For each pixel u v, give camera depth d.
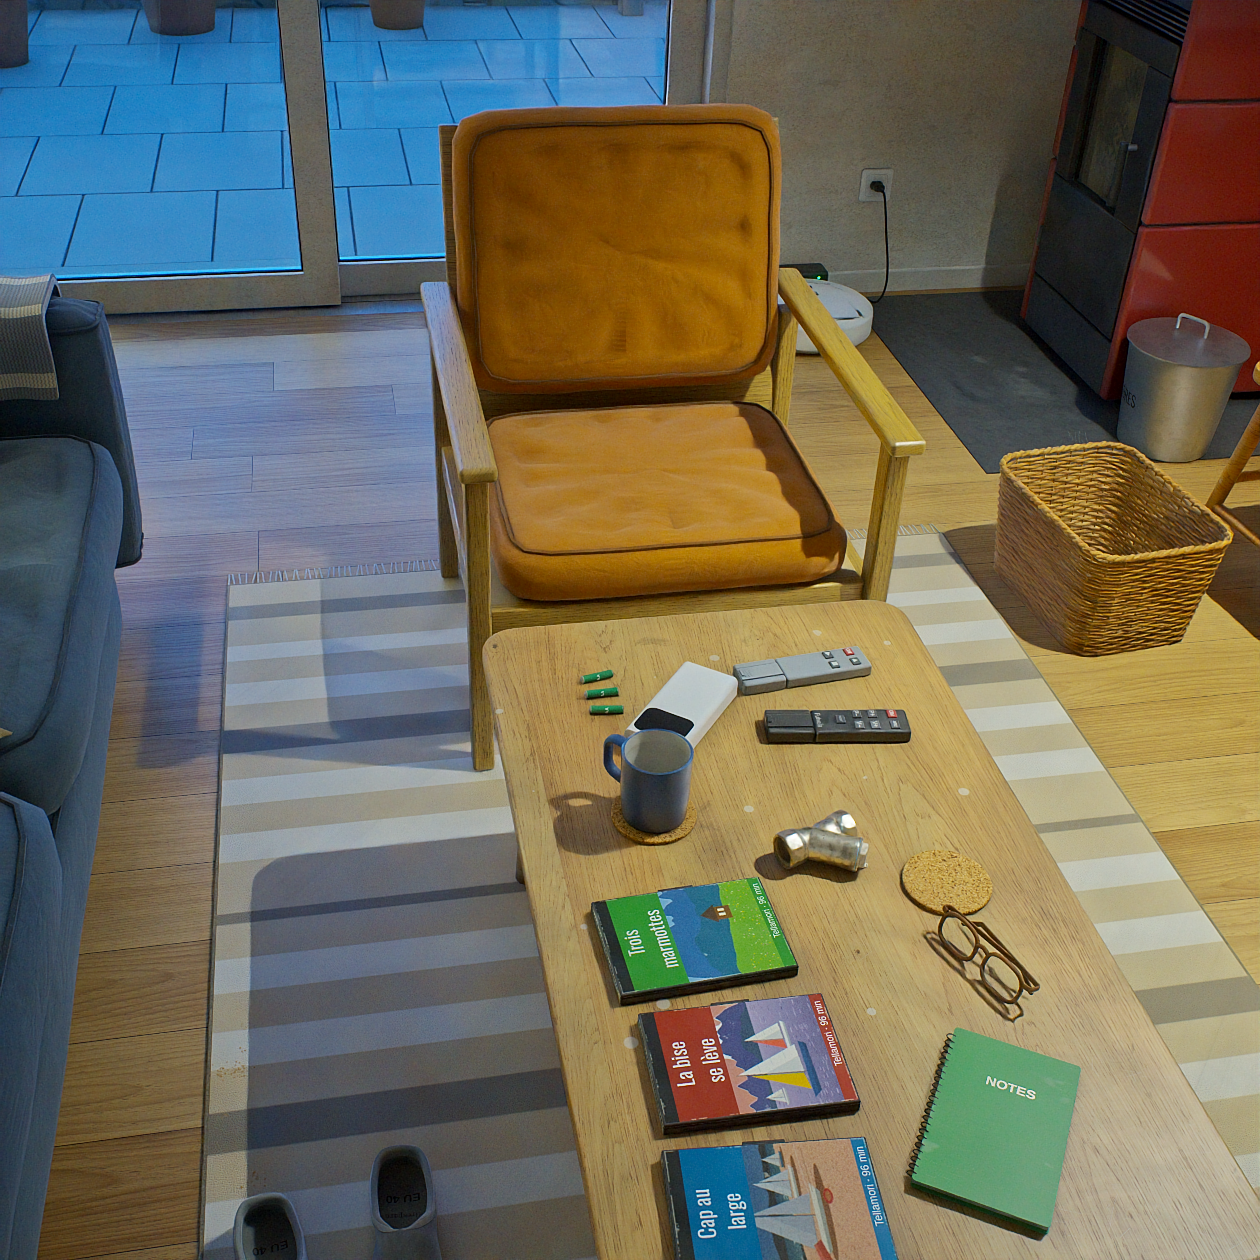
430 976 2.082
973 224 4.133
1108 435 3.504
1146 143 3.299
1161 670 2.749
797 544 2.331
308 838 2.299
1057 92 3.960
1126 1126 1.413
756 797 1.778
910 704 1.937
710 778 1.803
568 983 1.533
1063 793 2.447
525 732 1.863
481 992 2.062
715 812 1.754
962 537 3.111
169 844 2.287
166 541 2.991
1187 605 2.755
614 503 2.384
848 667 1.968
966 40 3.834
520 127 2.458
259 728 2.512
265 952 2.108
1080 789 2.457
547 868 1.668
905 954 1.582
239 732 2.502
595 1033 1.482
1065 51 3.900
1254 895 2.278
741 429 2.605
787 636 2.053
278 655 2.682
